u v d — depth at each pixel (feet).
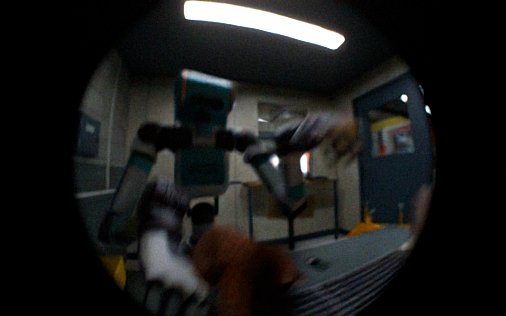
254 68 6.639
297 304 0.943
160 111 6.541
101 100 4.271
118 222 1.069
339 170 8.542
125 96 5.865
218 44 5.193
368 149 6.856
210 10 3.502
